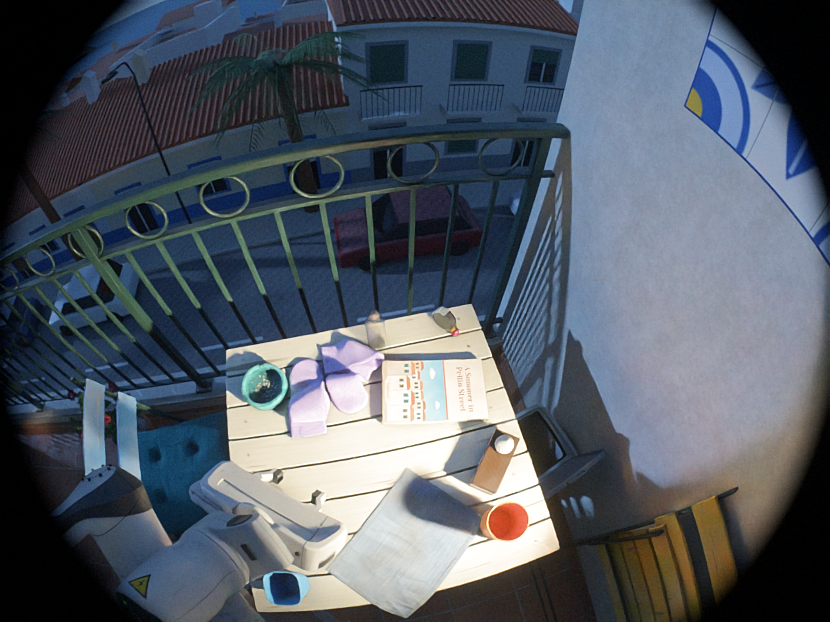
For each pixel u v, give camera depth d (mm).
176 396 1338
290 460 679
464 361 804
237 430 704
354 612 1001
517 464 690
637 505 750
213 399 1395
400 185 866
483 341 854
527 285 1250
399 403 745
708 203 472
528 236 1172
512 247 1144
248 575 289
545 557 1134
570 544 872
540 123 812
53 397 1152
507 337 1509
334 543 367
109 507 236
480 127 773
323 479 662
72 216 609
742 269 427
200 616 210
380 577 552
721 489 475
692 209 513
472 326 876
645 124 564
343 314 1222
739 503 420
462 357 829
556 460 1128
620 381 817
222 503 370
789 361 342
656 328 669
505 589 1065
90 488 236
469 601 1041
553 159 922
